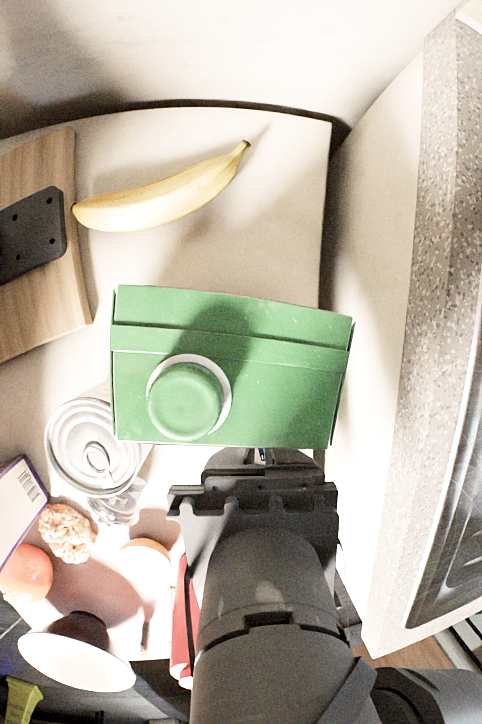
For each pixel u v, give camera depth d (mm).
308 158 207
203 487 119
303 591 91
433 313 153
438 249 139
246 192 204
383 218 187
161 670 1374
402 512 207
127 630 333
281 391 107
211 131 162
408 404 189
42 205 113
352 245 245
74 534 234
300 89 156
